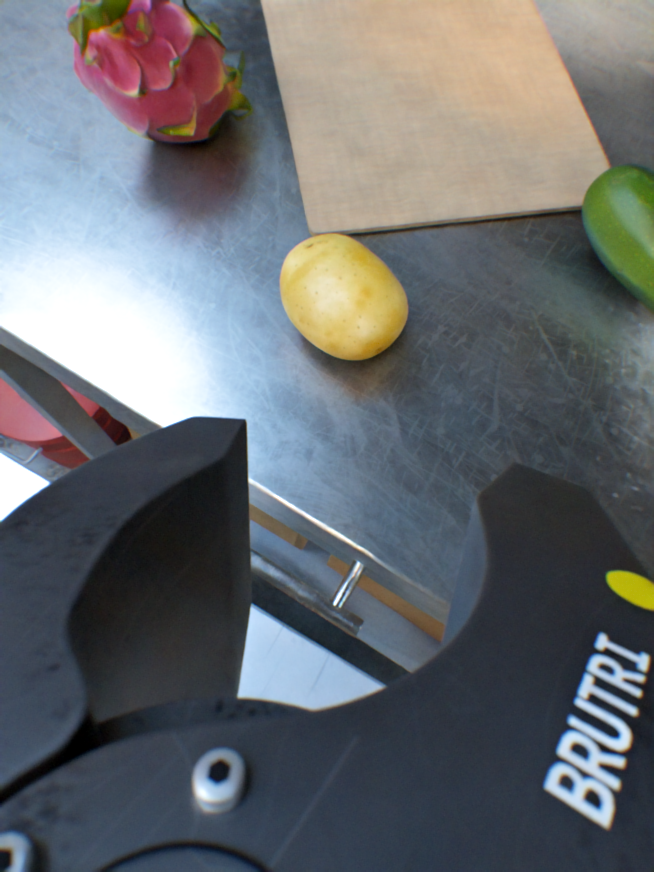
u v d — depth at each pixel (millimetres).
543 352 333
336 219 353
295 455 301
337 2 428
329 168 368
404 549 286
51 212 350
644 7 456
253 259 346
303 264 285
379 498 295
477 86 403
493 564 73
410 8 430
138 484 85
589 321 343
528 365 329
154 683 93
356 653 1062
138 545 80
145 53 293
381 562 284
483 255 356
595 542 83
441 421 313
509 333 336
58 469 1159
